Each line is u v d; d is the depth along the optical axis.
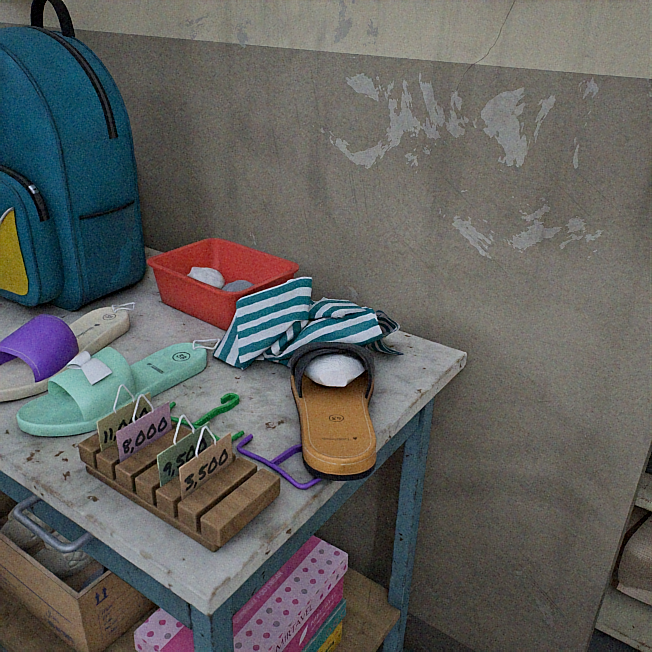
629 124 0.764
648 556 1.231
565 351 0.913
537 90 0.810
